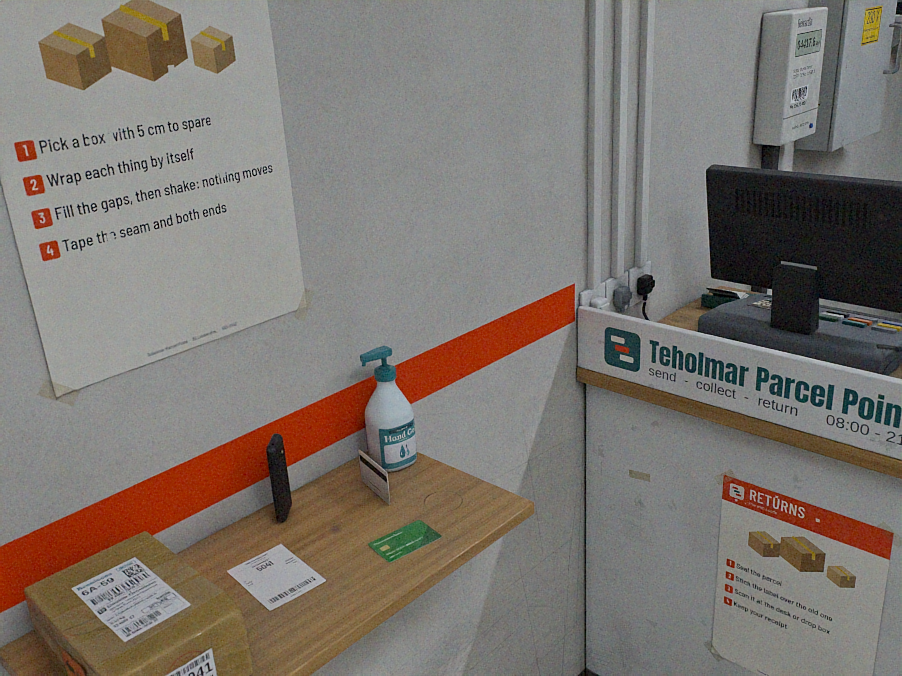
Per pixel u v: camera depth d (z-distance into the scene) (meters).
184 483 1.155
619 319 1.680
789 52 2.033
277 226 1.172
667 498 1.773
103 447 1.059
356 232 1.279
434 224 1.396
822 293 1.703
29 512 1.010
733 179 1.707
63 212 0.961
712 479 1.682
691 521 1.749
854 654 1.588
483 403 1.594
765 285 1.780
